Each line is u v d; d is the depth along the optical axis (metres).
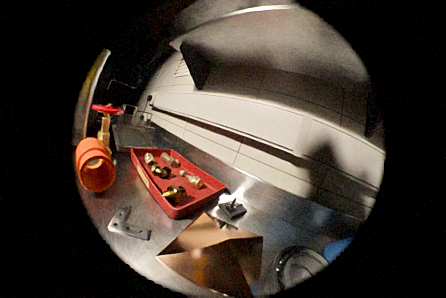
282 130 0.235
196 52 0.295
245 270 0.067
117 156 0.222
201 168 0.360
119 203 0.111
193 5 0.238
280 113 0.239
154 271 0.051
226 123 0.305
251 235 0.130
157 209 0.151
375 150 0.109
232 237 0.103
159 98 0.529
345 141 0.159
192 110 0.375
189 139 0.419
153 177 0.230
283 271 0.072
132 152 0.235
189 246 0.085
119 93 2.253
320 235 0.165
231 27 0.160
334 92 0.192
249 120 0.275
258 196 0.267
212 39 0.216
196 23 0.372
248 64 0.302
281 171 0.261
